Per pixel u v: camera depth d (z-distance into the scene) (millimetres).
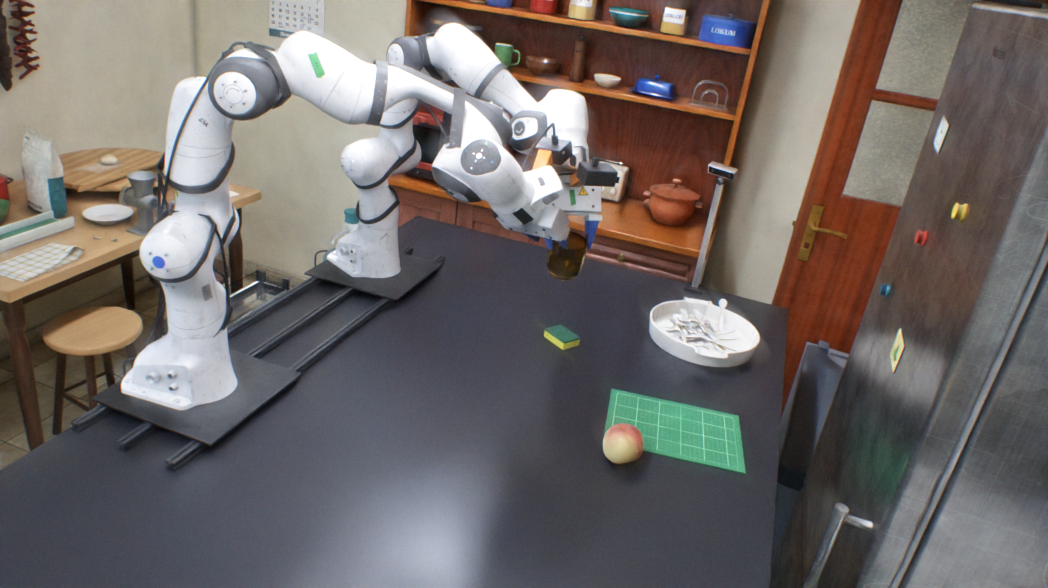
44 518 1207
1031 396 988
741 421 1730
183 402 1478
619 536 1338
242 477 1357
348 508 1319
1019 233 925
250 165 3895
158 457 1376
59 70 3063
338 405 1596
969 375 1007
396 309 2027
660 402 1758
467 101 1344
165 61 3594
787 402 2863
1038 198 904
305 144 3732
